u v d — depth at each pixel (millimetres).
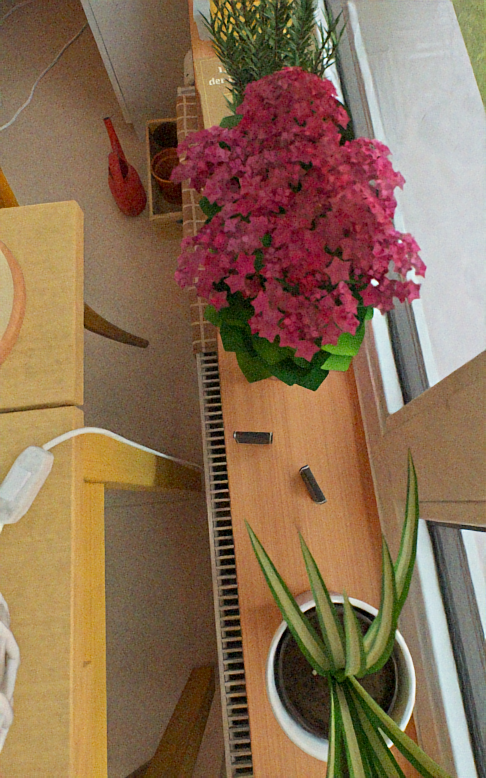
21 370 351
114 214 1262
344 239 230
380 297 264
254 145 258
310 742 338
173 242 1228
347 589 474
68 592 305
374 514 493
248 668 458
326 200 231
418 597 416
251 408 532
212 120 573
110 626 974
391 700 346
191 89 761
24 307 360
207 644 956
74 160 1319
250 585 479
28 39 1459
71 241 381
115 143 1200
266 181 263
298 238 238
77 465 335
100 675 389
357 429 519
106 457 431
